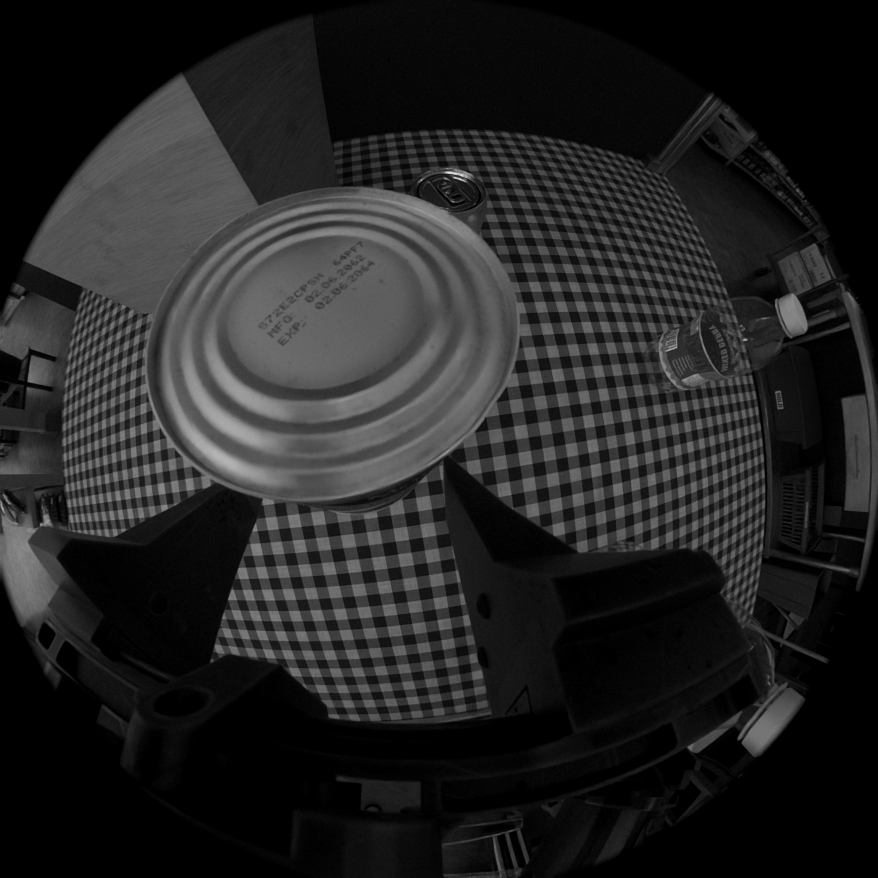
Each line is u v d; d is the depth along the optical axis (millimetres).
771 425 916
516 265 319
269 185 147
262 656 287
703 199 1247
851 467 406
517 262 319
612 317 322
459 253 61
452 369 53
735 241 1243
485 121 311
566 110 267
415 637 297
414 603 299
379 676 293
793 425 777
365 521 300
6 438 828
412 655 296
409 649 296
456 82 230
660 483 316
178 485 291
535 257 320
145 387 293
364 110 267
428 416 50
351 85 214
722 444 324
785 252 1327
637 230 332
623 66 140
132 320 294
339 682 290
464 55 178
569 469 311
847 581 1275
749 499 324
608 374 318
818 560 557
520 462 309
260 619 289
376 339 52
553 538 56
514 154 329
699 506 318
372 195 61
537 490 309
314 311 52
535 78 211
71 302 382
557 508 309
